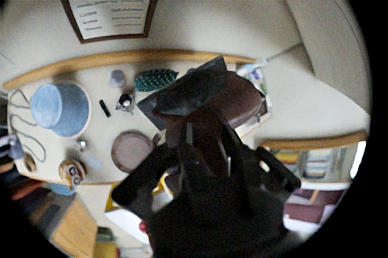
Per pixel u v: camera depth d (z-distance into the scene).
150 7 0.217
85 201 0.666
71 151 0.283
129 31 0.292
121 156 0.361
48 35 0.147
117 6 0.188
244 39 0.452
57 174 0.210
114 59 0.387
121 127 0.393
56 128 0.205
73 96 0.284
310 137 0.404
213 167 0.093
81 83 0.361
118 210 0.270
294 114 0.580
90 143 0.329
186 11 0.267
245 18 0.300
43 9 0.071
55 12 0.106
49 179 0.173
